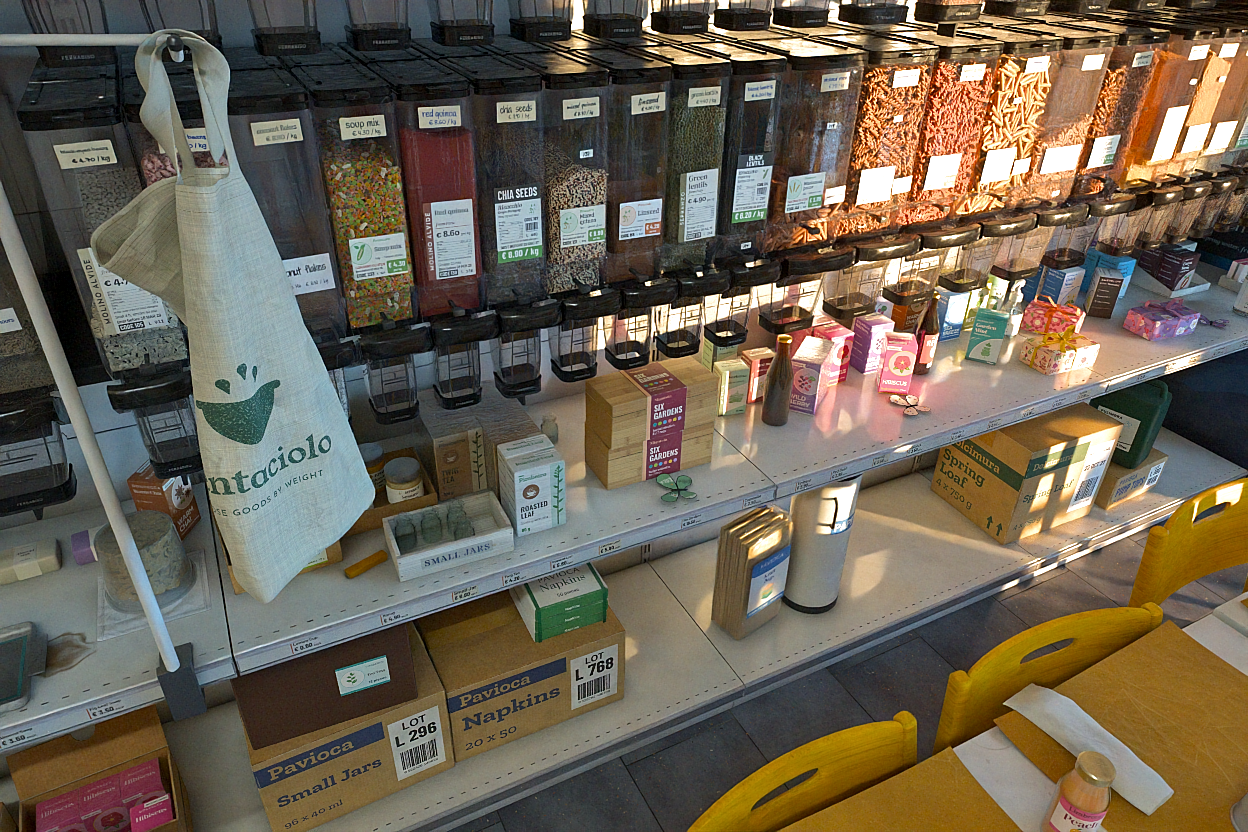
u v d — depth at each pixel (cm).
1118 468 257.1
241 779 175.2
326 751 158.1
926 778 106.9
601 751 184.9
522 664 174.3
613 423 155.7
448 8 144.2
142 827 151.7
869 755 111.4
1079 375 208.1
